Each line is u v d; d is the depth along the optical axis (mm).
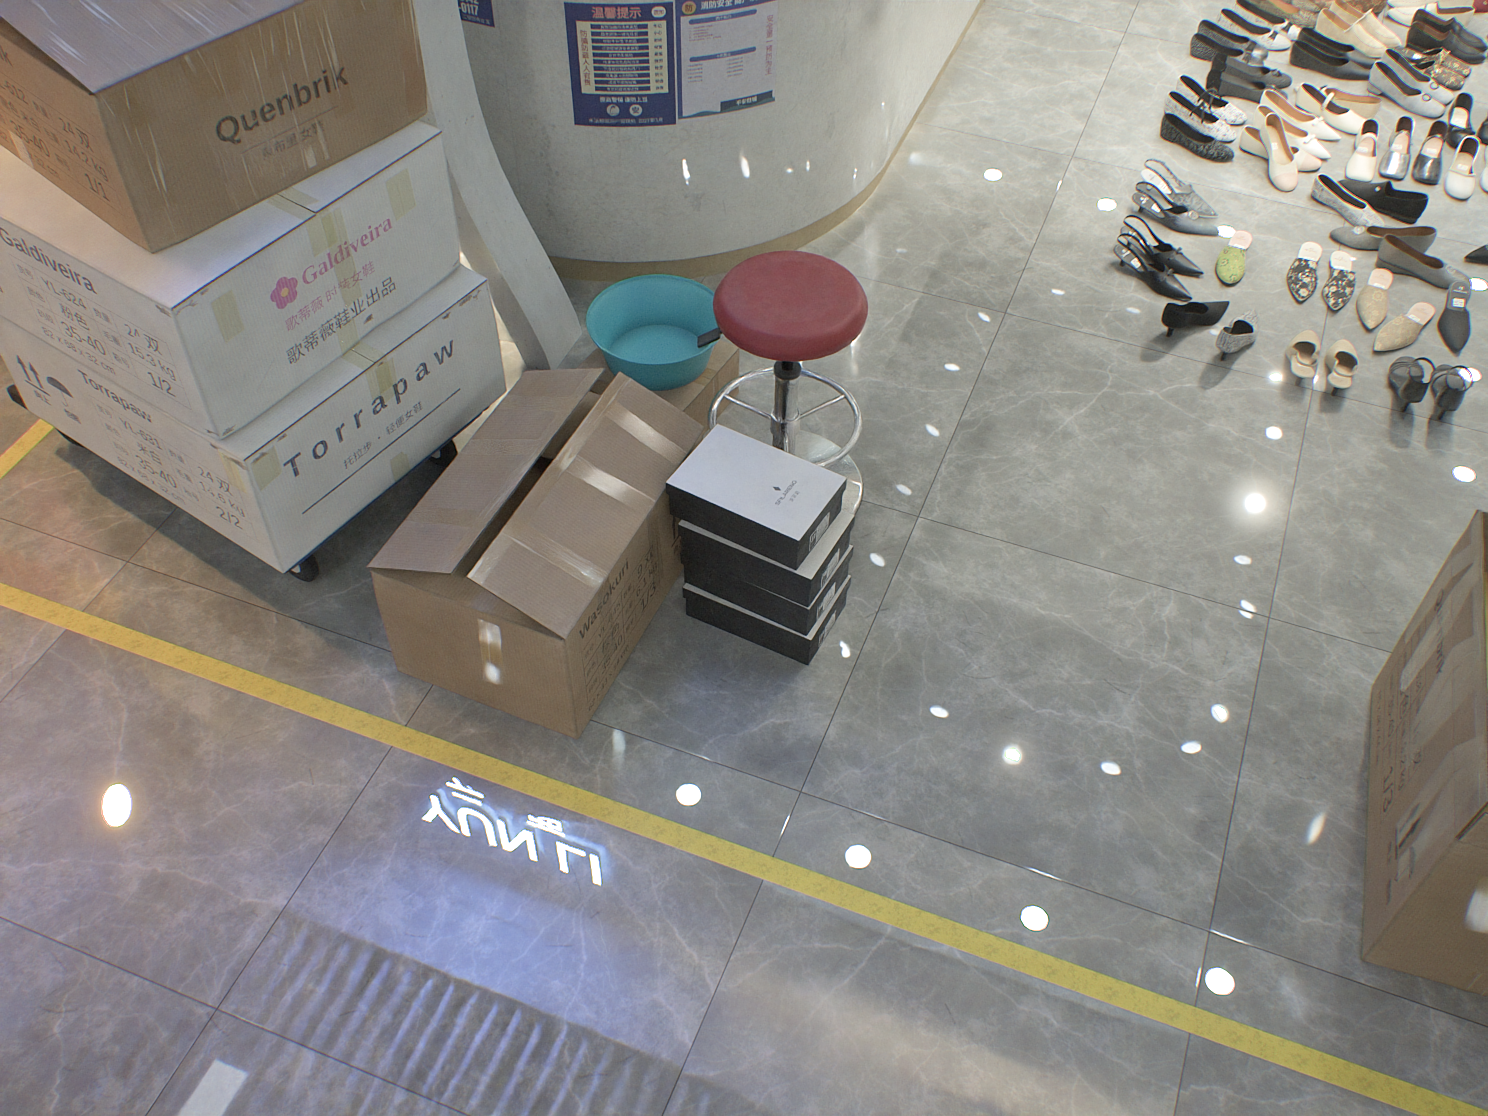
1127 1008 2509
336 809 2757
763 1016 2492
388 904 2626
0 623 3050
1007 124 4388
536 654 2696
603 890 2650
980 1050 2457
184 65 2349
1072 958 2571
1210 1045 2468
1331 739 2893
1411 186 4194
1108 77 4578
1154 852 2716
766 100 3521
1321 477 3389
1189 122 4382
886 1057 2447
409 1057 2437
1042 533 3259
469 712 2912
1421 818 2435
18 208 2586
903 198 4123
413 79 2727
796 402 3133
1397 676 2805
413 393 2954
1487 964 2461
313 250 2626
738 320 2860
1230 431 3491
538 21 3287
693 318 3452
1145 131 4372
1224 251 3902
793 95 3557
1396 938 2490
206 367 2531
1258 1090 2417
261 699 2927
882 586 3148
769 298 2912
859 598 3125
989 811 2772
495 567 2637
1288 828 2755
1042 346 3694
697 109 3467
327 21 2513
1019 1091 2411
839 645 3038
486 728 2886
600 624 2774
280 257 2564
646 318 3480
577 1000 2508
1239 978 2550
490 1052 2444
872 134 3906
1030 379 3609
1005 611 3105
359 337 2841
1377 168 4254
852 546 2971
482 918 2609
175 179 2447
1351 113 4378
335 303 2738
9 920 2596
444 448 3297
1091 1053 2456
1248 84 4523
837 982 2536
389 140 2747
